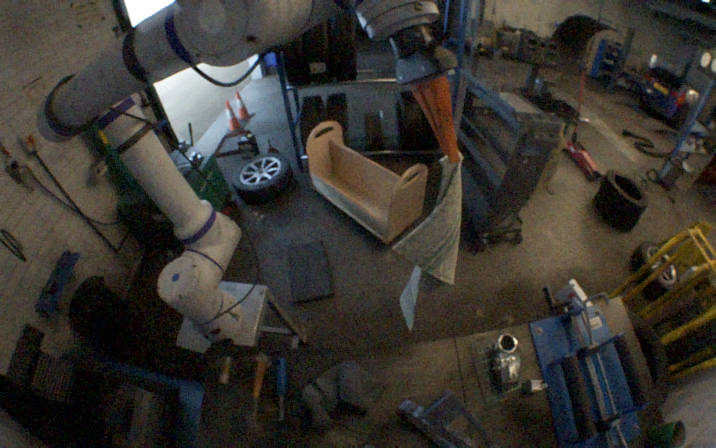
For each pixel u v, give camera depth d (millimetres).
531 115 1168
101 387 662
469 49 5833
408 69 292
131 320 1345
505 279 1675
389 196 1920
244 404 529
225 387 554
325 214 2149
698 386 489
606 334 562
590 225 1949
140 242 1888
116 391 670
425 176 1705
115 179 1572
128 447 416
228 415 504
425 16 239
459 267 1768
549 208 2111
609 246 1772
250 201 2227
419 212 1957
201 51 167
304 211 2182
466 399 528
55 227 974
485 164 1572
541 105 1626
